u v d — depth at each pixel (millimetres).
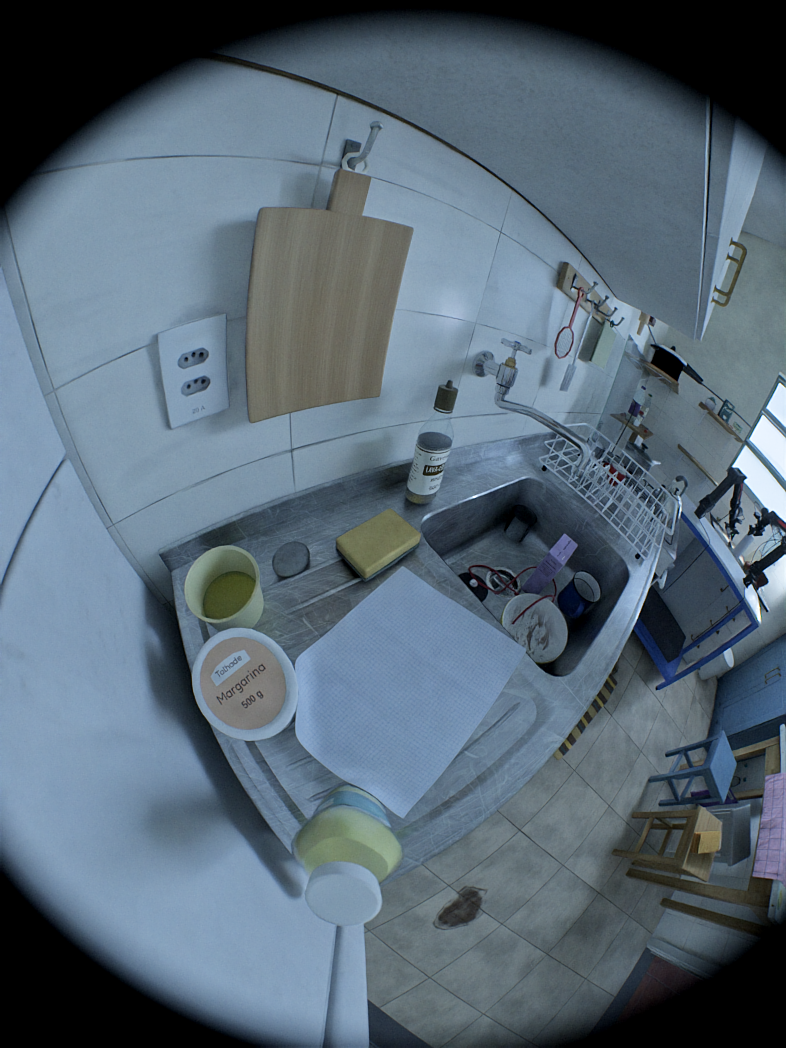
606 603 514
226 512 354
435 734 271
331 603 366
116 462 177
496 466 664
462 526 608
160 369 160
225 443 287
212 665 207
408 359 369
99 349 87
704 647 1131
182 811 88
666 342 1001
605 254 244
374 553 394
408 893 401
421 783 225
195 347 171
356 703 282
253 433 307
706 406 883
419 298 292
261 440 322
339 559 414
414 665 328
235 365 226
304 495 421
